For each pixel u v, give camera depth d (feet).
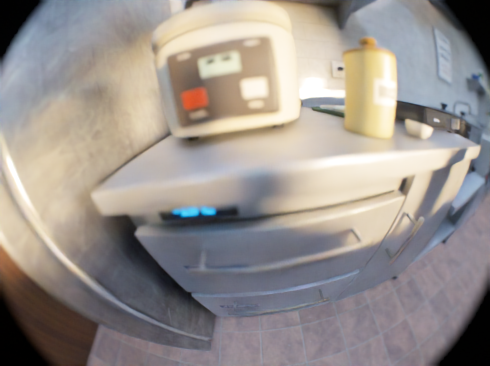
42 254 0.242
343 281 1.152
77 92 0.465
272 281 0.990
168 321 0.929
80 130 0.532
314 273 0.967
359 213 0.665
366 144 0.523
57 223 0.364
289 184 0.481
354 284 1.276
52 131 0.354
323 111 1.400
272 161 0.486
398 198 0.634
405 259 1.206
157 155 0.799
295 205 0.713
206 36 0.516
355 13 1.278
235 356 1.378
